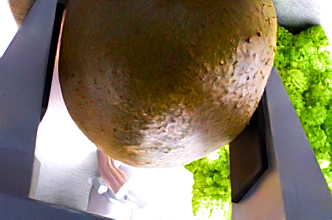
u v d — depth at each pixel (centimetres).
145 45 15.1
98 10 15.4
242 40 15.5
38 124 14.8
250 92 16.3
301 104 48.9
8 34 48.2
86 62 15.8
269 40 16.1
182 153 17.0
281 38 52.2
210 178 51.2
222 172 50.7
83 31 15.6
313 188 16.6
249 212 17.4
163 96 15.5
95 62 15.6
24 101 15.1
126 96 15.6
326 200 16.5
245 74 15.8
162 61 15.2
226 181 50.3
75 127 45.3
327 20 54.6
